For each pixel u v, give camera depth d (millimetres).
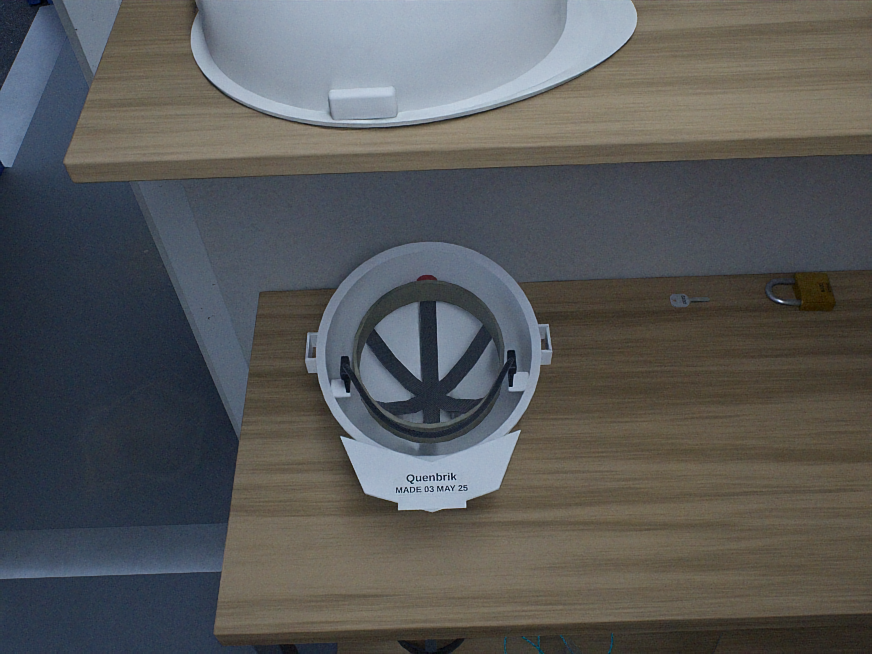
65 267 2334
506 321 921
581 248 1037
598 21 591
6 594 1767
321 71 512
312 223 991
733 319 1033
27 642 1705
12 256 2365
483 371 950
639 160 531
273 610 828
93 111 550
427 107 531
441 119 528
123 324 2204
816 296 1028
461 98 533
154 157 521
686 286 1067
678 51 573
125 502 1890
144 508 1880
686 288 1065
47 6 3139
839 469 905
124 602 1750
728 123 526
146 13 619
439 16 491
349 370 788
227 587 843
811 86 546
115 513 1874
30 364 2133
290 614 825
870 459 911
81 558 1806
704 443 928
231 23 520
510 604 825
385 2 482
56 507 1887
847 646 1351
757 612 814
